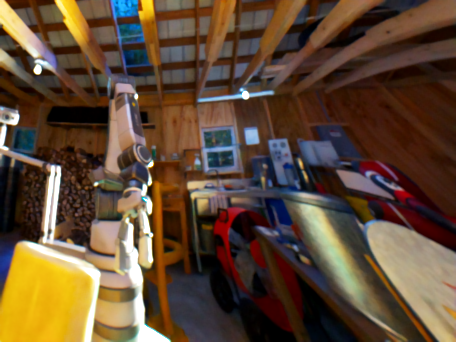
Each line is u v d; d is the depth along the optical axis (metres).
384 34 1.895
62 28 4.038
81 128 4.423
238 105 3.832
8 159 3.716
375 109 3.112
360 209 2.318
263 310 1.764
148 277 2.108
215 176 3.287
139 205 0.355
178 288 2.011
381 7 1.798
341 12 1.700
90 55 2.495
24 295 0.180
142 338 0.428
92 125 4.064
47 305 0.175
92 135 4.288
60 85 4.771
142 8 1.825
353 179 1.895
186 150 3.662
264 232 1.515
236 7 3.264
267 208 2.510
